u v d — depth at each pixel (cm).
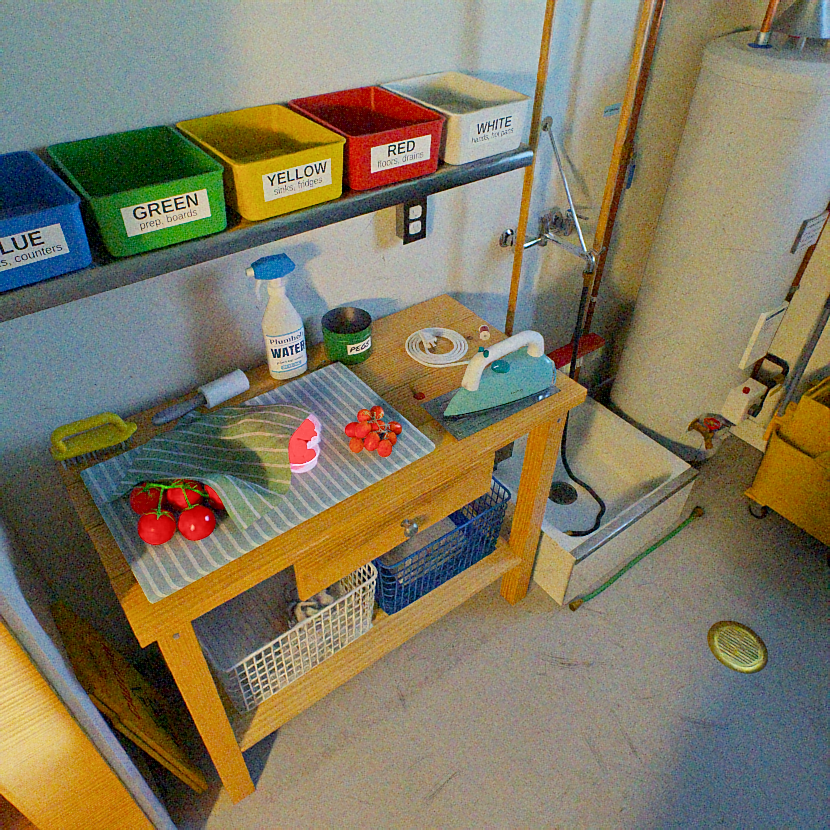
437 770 170.1
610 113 188.0
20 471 136.5
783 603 209.3
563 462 229.9
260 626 172.2
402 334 168.0
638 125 198.8
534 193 186.9
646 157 210.1
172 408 139.4
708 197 186.0
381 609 177.1
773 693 187.0
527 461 168.8
